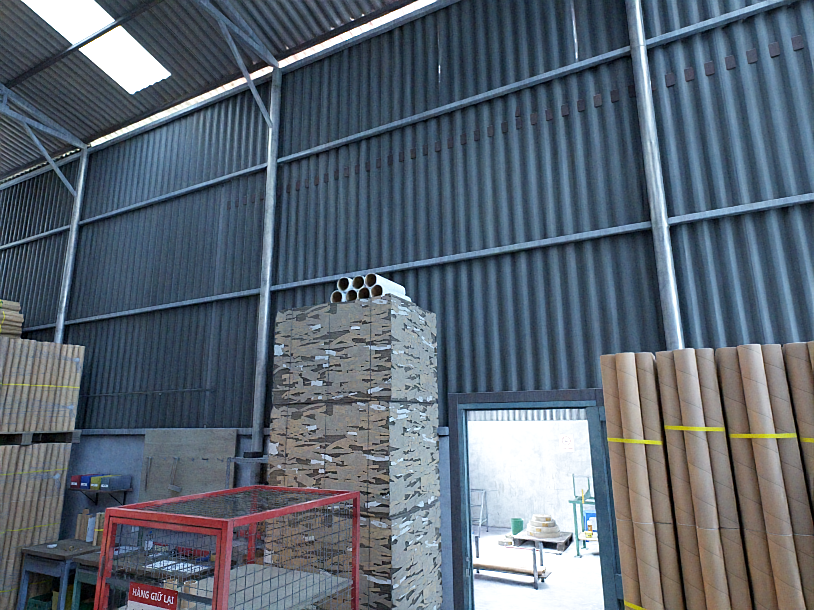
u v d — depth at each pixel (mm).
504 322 3839
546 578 6161
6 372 5304
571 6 4103
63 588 4753
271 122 5314
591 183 3744
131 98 6362
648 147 3475
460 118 4394
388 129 4689
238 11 5133
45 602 4914
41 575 5332
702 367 1675
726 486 1586
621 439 1730
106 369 6060
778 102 3272
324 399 3507
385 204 4578
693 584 1576
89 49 5796
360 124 4903
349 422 3365
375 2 4883
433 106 4544
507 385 3738
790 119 3229
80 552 4888
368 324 3458
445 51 4606
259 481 4251
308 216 4991
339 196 4850
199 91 6036
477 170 4222
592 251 3650
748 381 1586
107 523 2347
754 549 1526
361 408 3341
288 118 5403
